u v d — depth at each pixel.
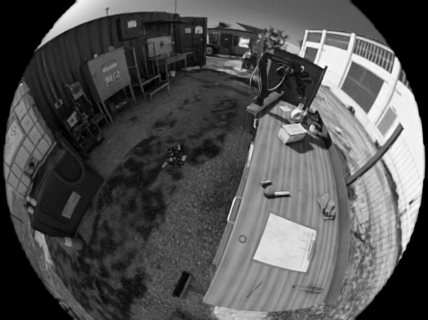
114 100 2.261
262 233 0.440
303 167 0.650
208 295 0.289
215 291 0.301
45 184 0.478
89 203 1.167
